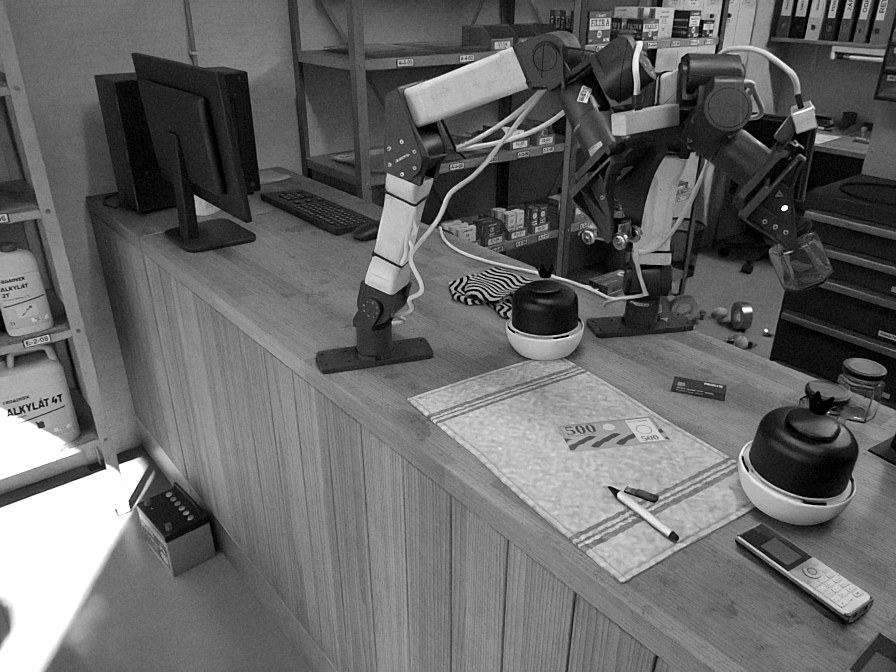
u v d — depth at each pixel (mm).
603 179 916
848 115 4223
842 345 2394
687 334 1384
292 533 1592
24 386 1976
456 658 1144
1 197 1898
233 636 1866
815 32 4072
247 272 1650
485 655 1067
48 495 2363
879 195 2311
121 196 2113
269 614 1932
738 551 857
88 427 2186
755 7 4094
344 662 1568
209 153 1596
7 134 2014
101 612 1931
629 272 1327
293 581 1687
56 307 2098
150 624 1897
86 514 2282
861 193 2331
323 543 1459
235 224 1923
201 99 1543
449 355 1297
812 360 2490
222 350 1607
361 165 2327
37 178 1804
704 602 786
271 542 1731
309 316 1440
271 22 2390
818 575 796
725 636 746
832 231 2314
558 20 2914
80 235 2242
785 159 930
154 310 1970
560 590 875
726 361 1287
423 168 1061
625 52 900
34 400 2006
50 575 2048
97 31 2079
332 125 2666
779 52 4444
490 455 1020
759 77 4397
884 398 2336
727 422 1109
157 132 1815
